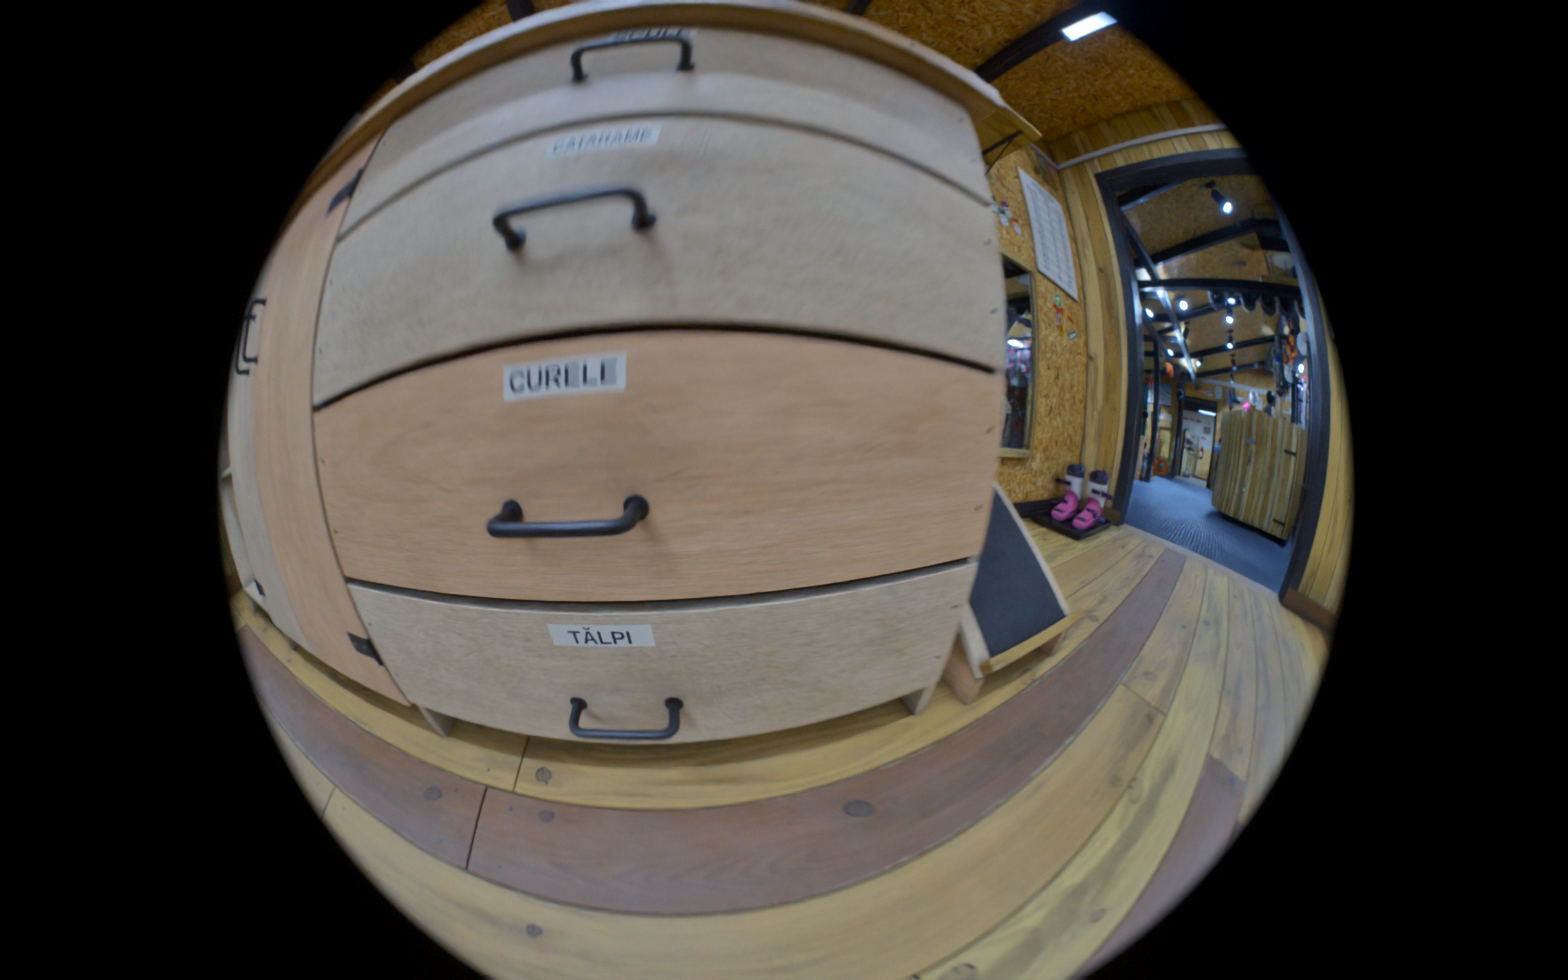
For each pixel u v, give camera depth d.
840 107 0.143
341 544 0.099
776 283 0.181
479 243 0.109
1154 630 0.394
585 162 0.116
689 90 0.111
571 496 0.180
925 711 0.392
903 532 0.257
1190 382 2.911
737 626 0.237
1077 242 1.011
